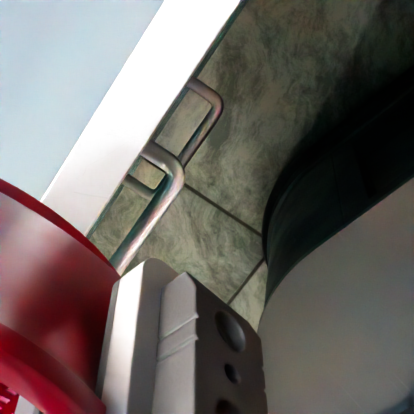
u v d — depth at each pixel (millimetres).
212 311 95
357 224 517
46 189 264
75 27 242
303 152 791
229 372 91
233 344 98
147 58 242
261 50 775
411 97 689
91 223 266
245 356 95
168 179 396
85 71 247
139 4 237
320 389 568
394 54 759
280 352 561
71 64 246
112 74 246
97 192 261
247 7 761
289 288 541
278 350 561
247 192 833
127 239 412
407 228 513
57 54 246
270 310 549
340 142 739
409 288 529
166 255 873
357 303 538
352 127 755
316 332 551
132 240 410
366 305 538
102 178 259
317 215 600
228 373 91
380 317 540
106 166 257
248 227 848
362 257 525
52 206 265
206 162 826
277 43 770
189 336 88
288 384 570
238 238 854
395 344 546
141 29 239
